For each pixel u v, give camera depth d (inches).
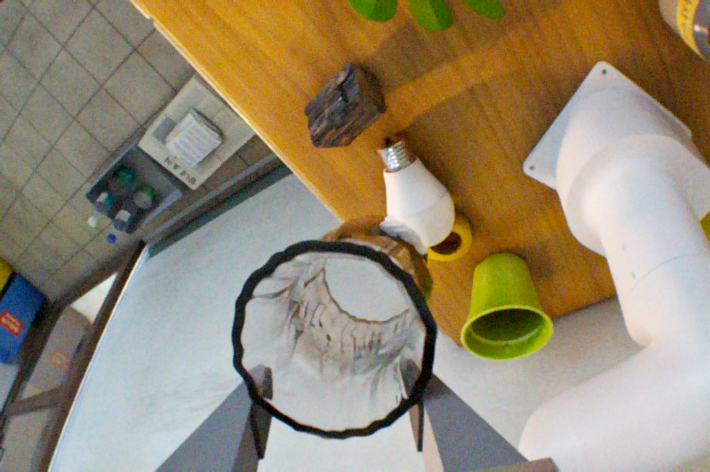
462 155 16.23
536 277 20.01
